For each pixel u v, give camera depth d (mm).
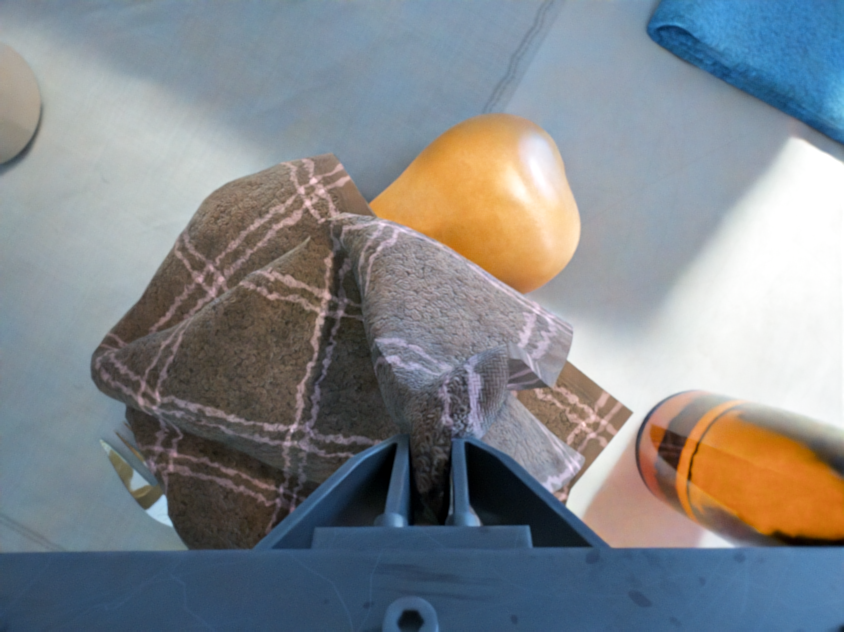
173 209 261
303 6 262
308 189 223
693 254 262
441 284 170
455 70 262
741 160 262
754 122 262
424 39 262
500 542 62
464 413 118
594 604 52
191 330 212
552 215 199
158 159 261
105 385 225
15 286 261
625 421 257
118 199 261
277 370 215
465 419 119
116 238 261
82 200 261
